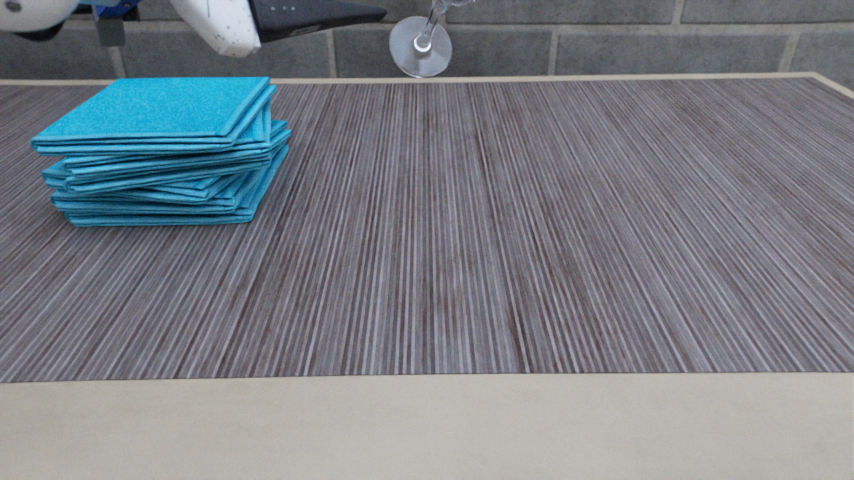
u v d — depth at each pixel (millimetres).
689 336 466
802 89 940
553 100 911
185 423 400
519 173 704
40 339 470
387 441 386
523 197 655
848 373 435
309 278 532
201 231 601
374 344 460
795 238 582
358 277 533
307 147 772
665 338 464
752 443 384
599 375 433
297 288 520
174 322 485
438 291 515
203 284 527
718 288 516
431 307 496
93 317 491
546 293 511
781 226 600
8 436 395
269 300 507
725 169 708
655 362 442
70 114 621
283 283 527
